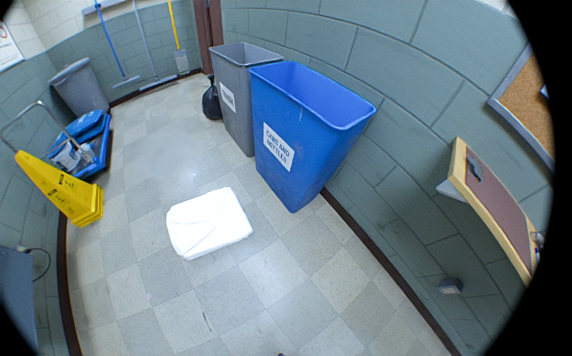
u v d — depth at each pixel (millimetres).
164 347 490
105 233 853
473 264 277
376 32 384
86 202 820
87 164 992
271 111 678
